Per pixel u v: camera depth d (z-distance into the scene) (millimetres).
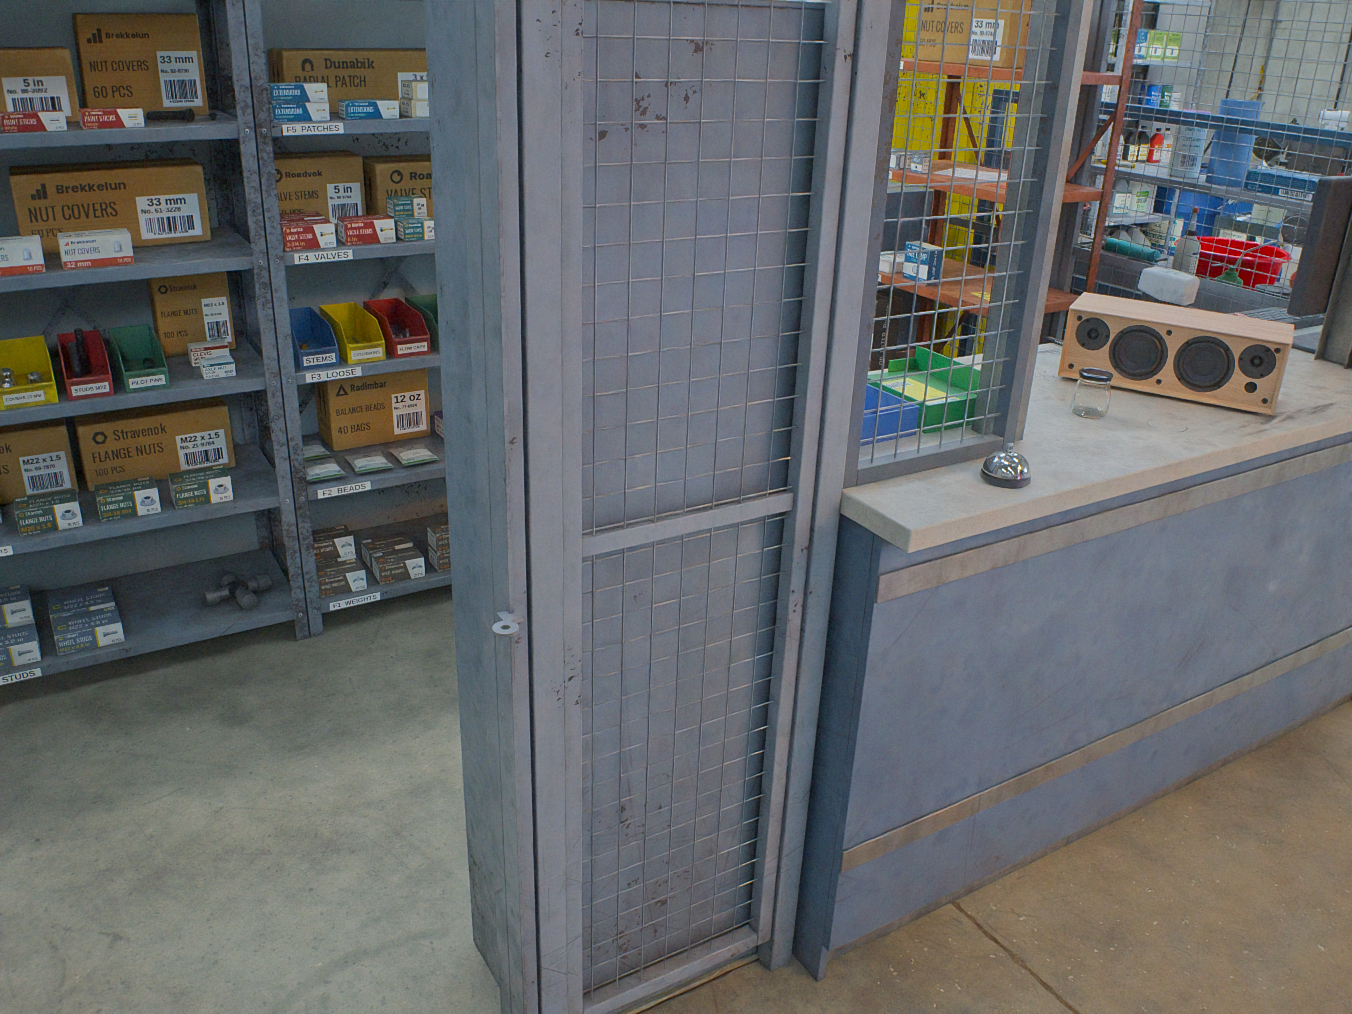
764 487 1751
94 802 2527
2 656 2824
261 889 2304
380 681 3037
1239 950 2230
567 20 1261
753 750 1971
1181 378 2247
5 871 2308
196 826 2471
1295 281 2509
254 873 2346
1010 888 2386
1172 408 2220
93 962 2100
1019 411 1979
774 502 1720
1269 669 2608
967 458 1902
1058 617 2059
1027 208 1793
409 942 2191
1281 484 2320
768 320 1633
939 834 2125
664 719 1827
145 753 2702
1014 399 1910
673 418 1610
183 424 3077
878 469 1799
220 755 2710
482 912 2096
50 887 2274
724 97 1459
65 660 2886
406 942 2191
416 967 2134
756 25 1443
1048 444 2001
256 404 3322
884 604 1784
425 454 3282
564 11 1255
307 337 3207
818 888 2069
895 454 1824
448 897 2309
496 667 1540
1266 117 7533
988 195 3439
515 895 1664
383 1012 2032
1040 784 2241
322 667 3089
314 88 2714
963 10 3468
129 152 2930
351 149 3230
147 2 2819
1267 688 2655
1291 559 2471
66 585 3263
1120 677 2261
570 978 1872
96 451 2979
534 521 1482
